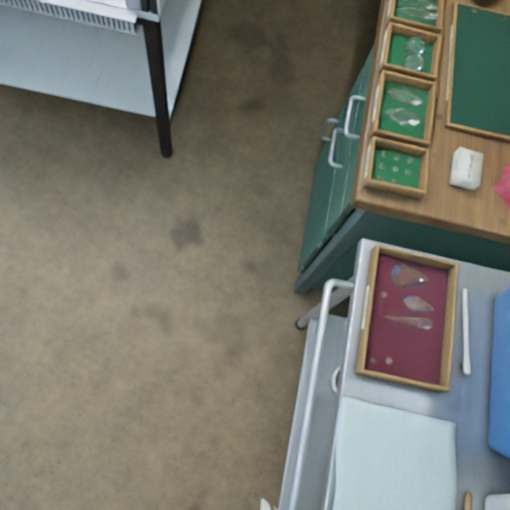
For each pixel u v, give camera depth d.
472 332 0.963
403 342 0.934
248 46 2.093
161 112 1.595
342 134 1.413
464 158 0.975
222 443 1.618
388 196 0.963
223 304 1.754
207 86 2.012
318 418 1.469
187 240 1.810
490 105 1.038
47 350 1.642
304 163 1.958
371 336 0.930
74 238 1.764
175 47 1.778
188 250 1.799
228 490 1.579
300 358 1.729
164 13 1.816
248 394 1.673
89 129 1.897
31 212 1.775
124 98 1.693
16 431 1.560
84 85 1.691
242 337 1.728
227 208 1.864
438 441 0.889
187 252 1.796
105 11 1.169
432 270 0.984
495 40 1.092
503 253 1.112
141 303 1.723
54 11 1.184
